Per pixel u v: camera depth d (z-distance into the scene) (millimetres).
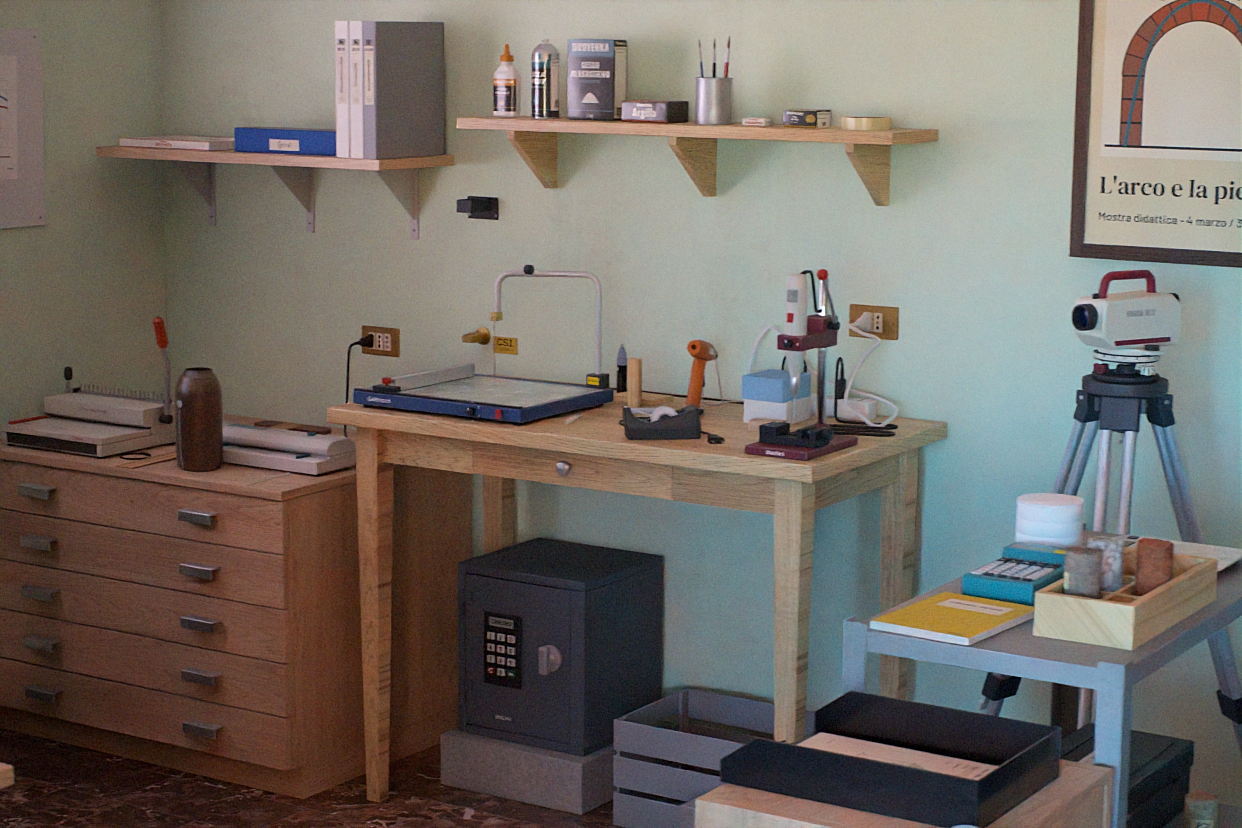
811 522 4596
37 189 5749
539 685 5245
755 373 4984
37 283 5795
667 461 4651
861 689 3182
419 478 5523
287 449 5343
